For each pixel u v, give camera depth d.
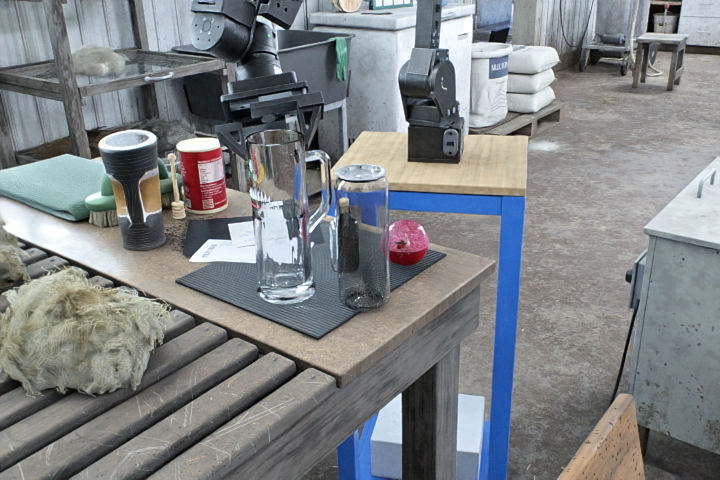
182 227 1.153
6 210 1.248
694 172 3.856
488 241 3.087
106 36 2.942
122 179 1.007
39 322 0.729
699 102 5.329
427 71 1.219
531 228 3.207
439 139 1.289
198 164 1.170
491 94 4.246
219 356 0.798
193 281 0.964
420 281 0.954
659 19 7.459
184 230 1.140
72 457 0.650
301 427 0.743
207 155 1.169
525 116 4.556
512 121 4.449
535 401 2.041
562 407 2.012
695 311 1.566
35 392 0.744
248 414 0.700
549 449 1.853
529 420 1.963
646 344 1.665
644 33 6.428
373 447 1.533
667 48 7.413
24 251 0.999
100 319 0.723
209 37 0.835
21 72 2.609
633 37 6.376
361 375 0.814
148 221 1.059
